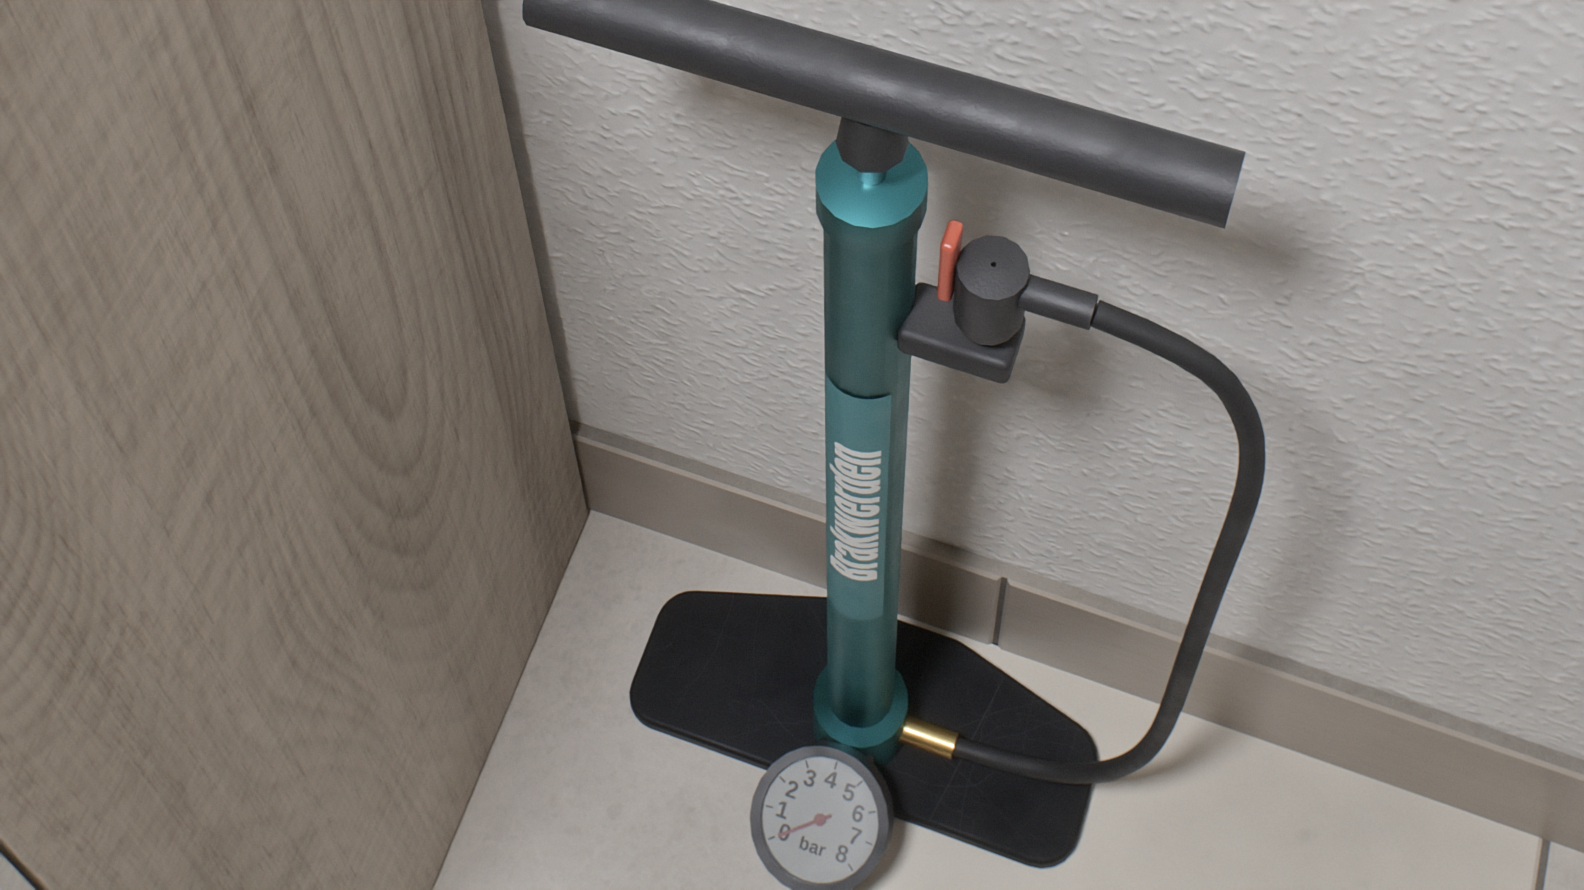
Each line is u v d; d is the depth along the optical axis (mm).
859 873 1148
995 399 1054
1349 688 1153
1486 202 809
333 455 888
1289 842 1201
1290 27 771
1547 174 785
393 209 879
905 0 835
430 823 1160
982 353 839
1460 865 1193
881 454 926
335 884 1036
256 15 719
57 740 723
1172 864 1196
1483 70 754
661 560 1293
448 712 1138
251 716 879
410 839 1133
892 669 1143
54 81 612
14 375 634
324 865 1014
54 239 635
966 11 827
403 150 872
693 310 1091
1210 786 1217
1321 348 922
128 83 651
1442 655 1098
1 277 613
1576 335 853
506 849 1209
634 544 1299
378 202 862
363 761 1028
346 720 989
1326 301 894
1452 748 1153
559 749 1237
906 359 876
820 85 736
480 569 1125
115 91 645
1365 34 760
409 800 1114
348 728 995
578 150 1008
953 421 1087
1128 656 1206
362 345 886
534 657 1265
